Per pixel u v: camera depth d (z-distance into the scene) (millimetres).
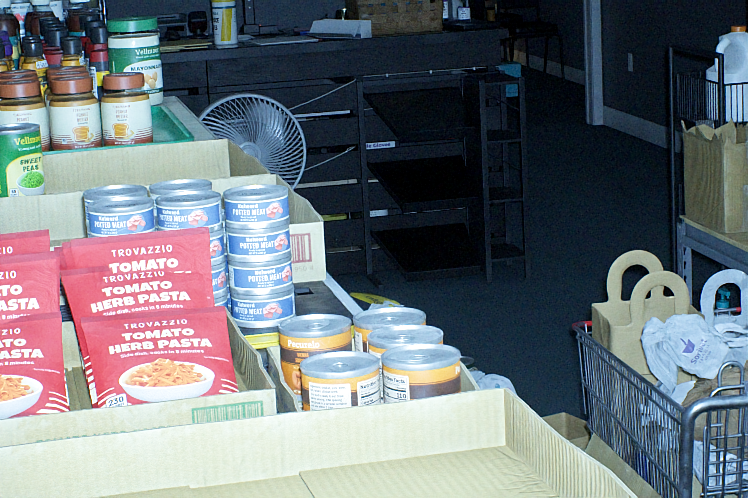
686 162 4719
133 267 1645
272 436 1392
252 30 8403
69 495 1363
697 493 3367
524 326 7265
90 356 1542
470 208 8213
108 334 1561
